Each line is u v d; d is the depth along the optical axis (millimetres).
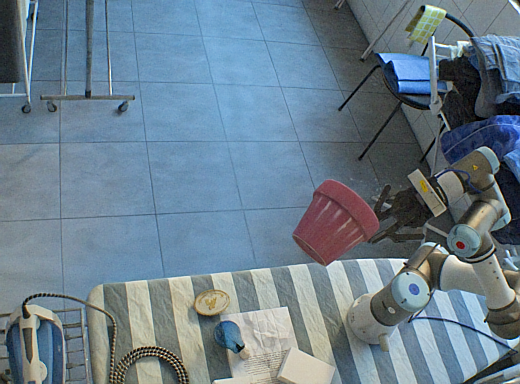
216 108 2604
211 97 2638
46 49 2488
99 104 2392
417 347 1209
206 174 2352
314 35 3233
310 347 1127
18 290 1794
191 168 2346
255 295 1159
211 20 3004
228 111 2617
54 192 2063
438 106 2001
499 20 2268
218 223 2226
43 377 862
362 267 1293
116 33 2701
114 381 954
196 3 3058
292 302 1178
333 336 1160
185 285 1122
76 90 2397
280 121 2691
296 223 2352
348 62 3178
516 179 1725
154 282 1104
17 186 2024
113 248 2010
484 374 2197
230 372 1042
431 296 1301
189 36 2861
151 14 2876
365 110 2959
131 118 2403
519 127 1689
